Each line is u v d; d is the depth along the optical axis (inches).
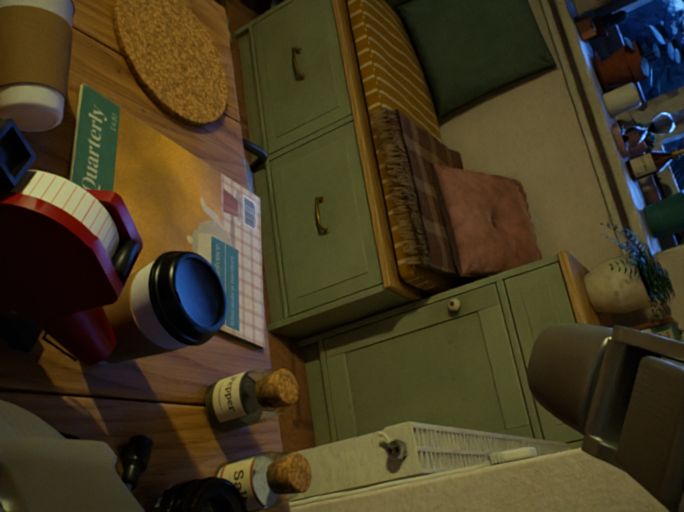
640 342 5.41
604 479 21.12
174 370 23.32
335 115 83.30
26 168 15.00
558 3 87.90
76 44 24.53
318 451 40.35
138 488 20.55
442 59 93.11
